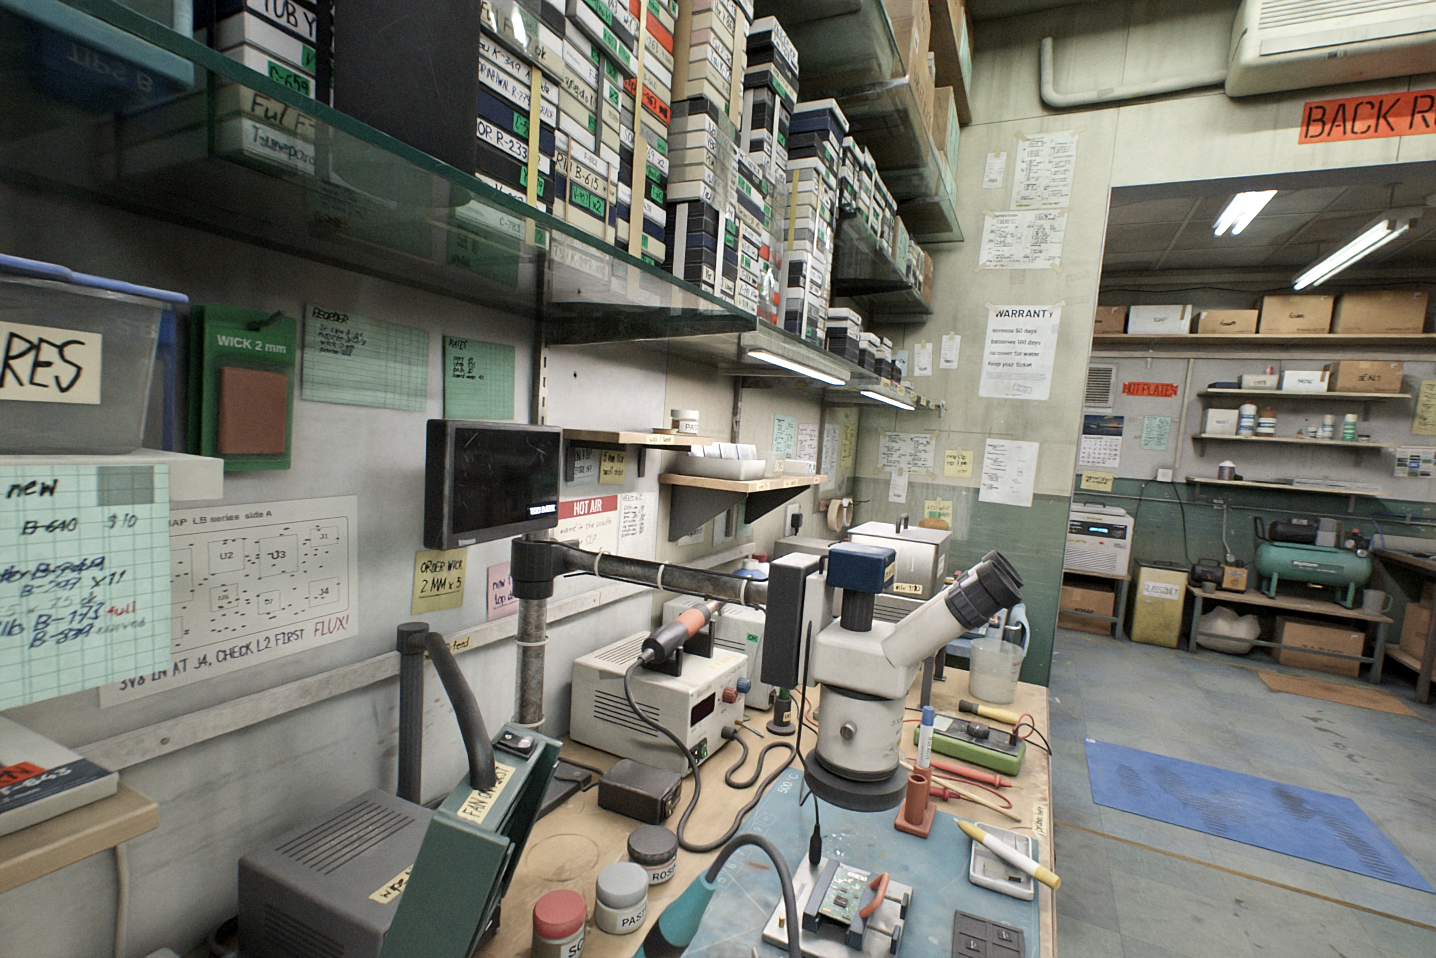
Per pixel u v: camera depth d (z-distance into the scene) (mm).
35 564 238
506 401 800
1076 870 1942
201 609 527
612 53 583
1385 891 1946
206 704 539
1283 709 3378
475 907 356
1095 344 4870
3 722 368
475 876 354
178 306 493
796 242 1029
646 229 692
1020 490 2133
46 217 424
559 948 550
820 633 587
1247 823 2259
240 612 554
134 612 266
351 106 346
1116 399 4833
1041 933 636
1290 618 4237
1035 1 1991
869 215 1408
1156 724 3069
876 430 2324
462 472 543
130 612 265
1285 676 3921
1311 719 3268
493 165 457
